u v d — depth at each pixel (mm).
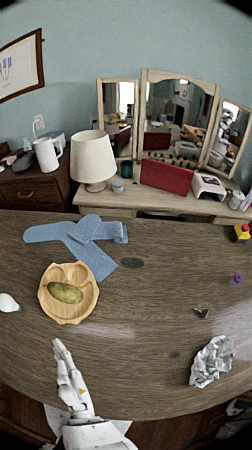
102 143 595
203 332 341
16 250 534
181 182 734
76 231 587
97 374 273
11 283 440
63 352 192
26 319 364
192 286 450
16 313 371
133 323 382
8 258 507
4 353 261
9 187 732
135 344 339
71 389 104
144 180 832
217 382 204
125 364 297
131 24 313
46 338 334
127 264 512
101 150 608
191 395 194
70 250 541
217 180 771
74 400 89
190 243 562
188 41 352
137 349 328
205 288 440
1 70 443
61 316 358
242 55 274
